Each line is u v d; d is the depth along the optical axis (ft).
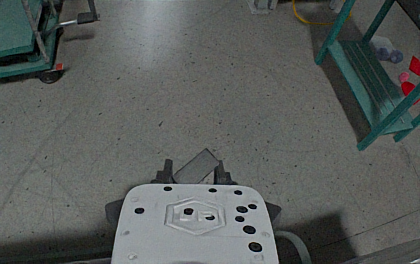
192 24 6.754
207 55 6.280
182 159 5.017
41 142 4.912
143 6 6.965
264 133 5.423
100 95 5.523
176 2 7.142
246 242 0.524
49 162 4.744
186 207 0.625
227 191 0.692
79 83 5.625
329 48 5.879
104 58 6.003
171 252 0.487
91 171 4.749
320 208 4.775
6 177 4.513
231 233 0.544
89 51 6.073
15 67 4.985
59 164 4.747
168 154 5.040
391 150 5.502
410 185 5.129
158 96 5.626
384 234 4.598
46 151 4.838
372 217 4.749
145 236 0.526
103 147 4.989
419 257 1.447
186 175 0.895
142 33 6.466
